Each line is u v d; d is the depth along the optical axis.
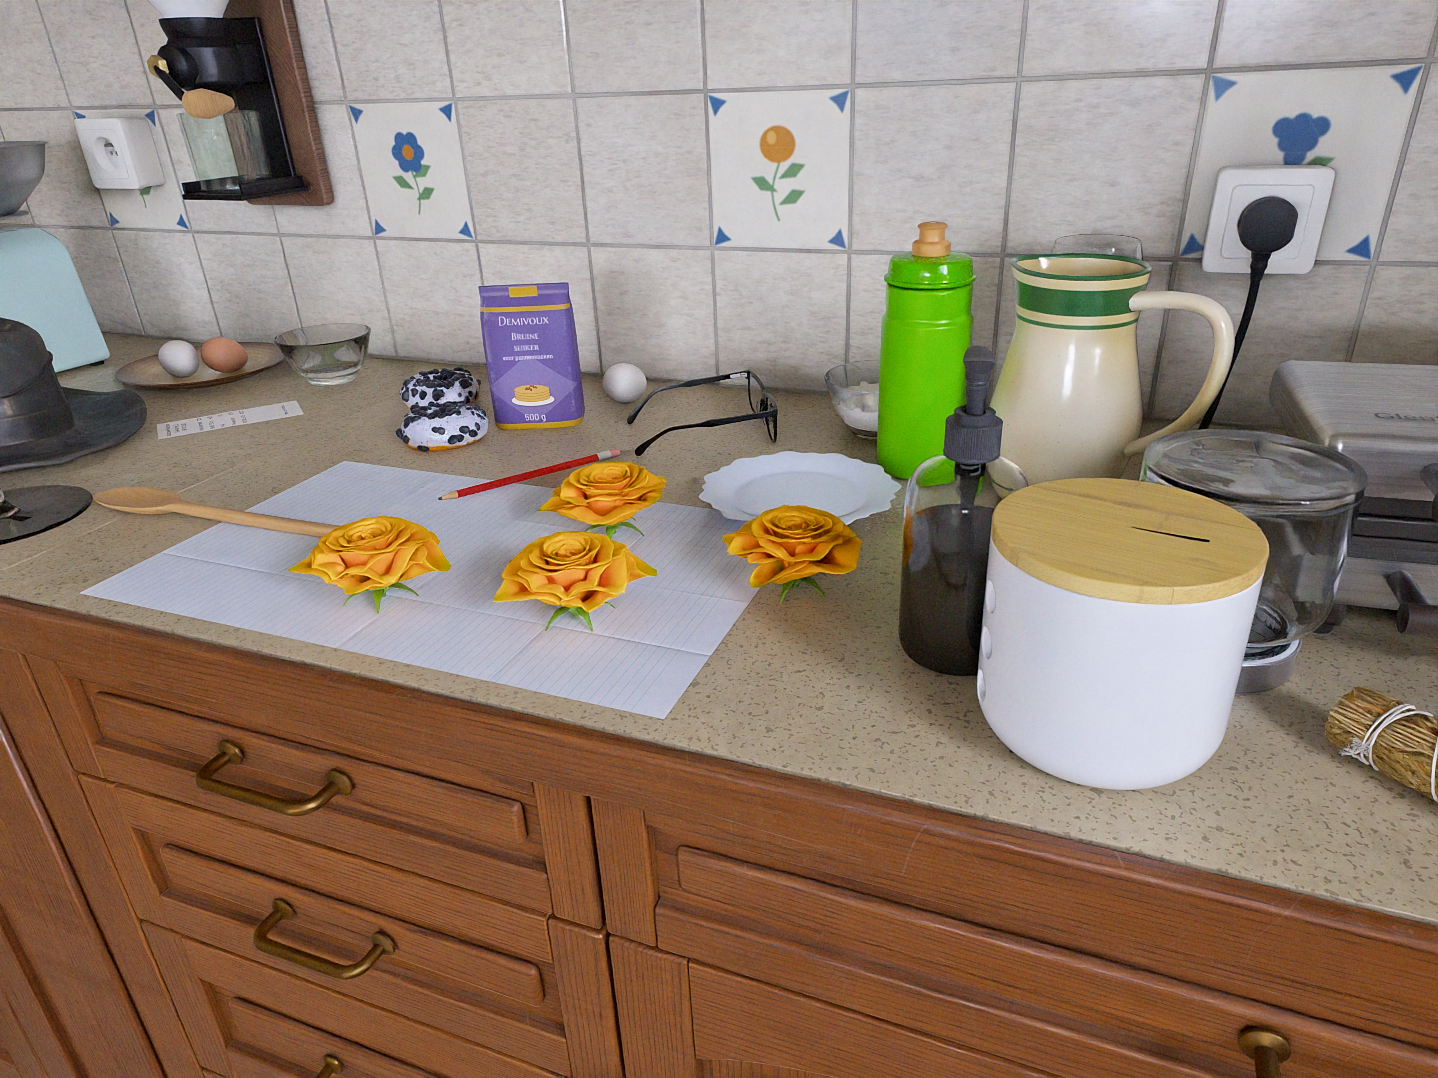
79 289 1.229
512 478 0.836
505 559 0.709
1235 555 0.419
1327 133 0.778
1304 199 0.769
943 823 0.448
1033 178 0.870
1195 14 0.777
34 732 0.795
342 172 1.145
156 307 1.358
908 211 0.923
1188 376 0.893
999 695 0.468
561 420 0.968
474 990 0.734
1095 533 0.444
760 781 0.480
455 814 0.634
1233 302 0.853
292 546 0.743
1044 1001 0.521
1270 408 0.879
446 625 0.626
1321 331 0.838
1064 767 0.451
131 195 1.285
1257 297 0.845
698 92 0.951
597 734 0.517
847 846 0.474
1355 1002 0.436
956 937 0.514
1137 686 0.419
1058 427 0.708
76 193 1.321
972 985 0.536
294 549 0.738
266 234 1.231
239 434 0.992
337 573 0.618
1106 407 0.701
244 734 0.691
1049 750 0.451
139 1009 0.959
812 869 0.544
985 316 0.938
